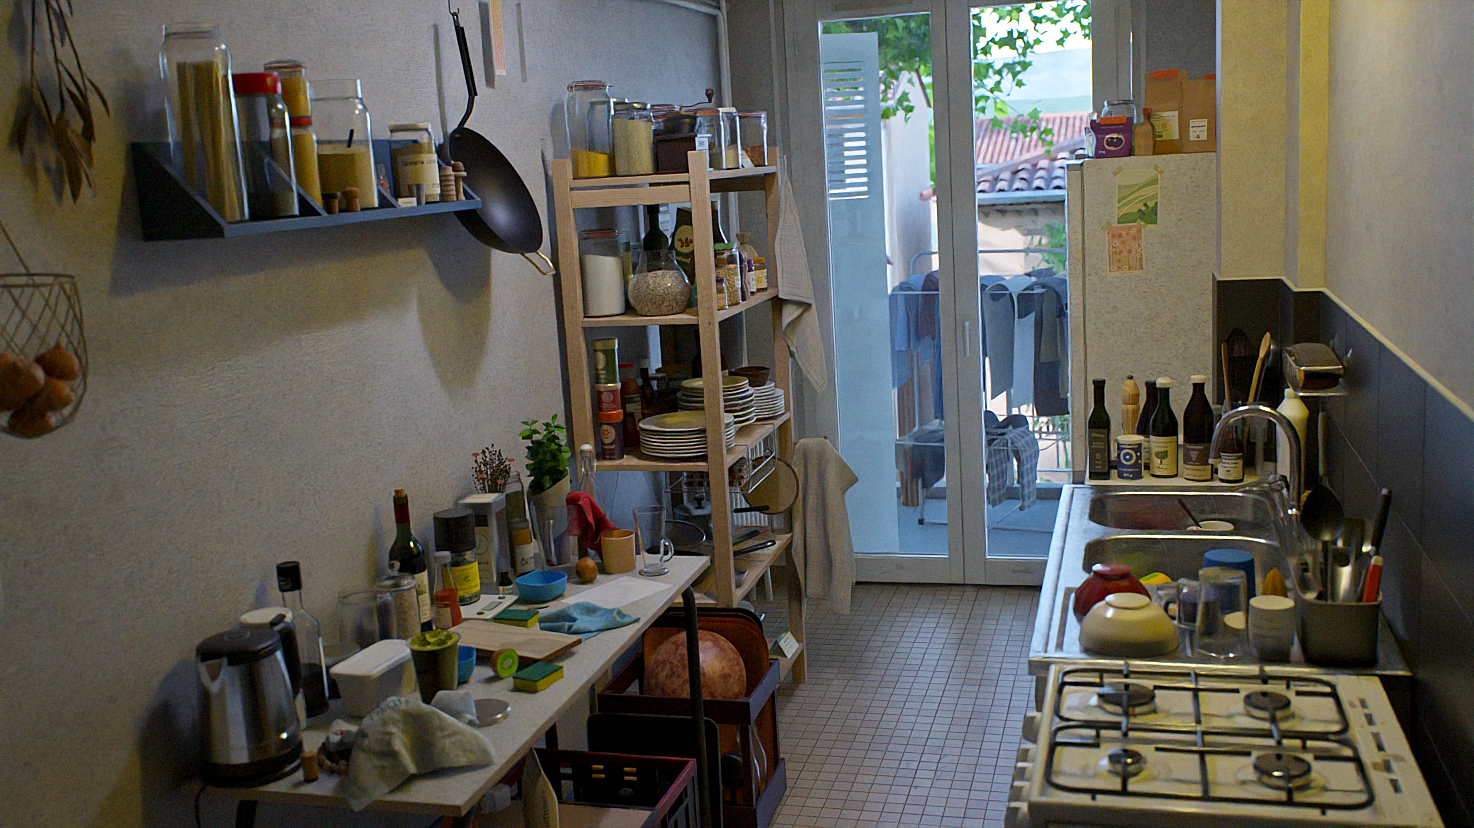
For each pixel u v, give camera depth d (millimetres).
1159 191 3962
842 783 3803
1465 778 1805
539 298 3624
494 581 3123
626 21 4263
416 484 2999
